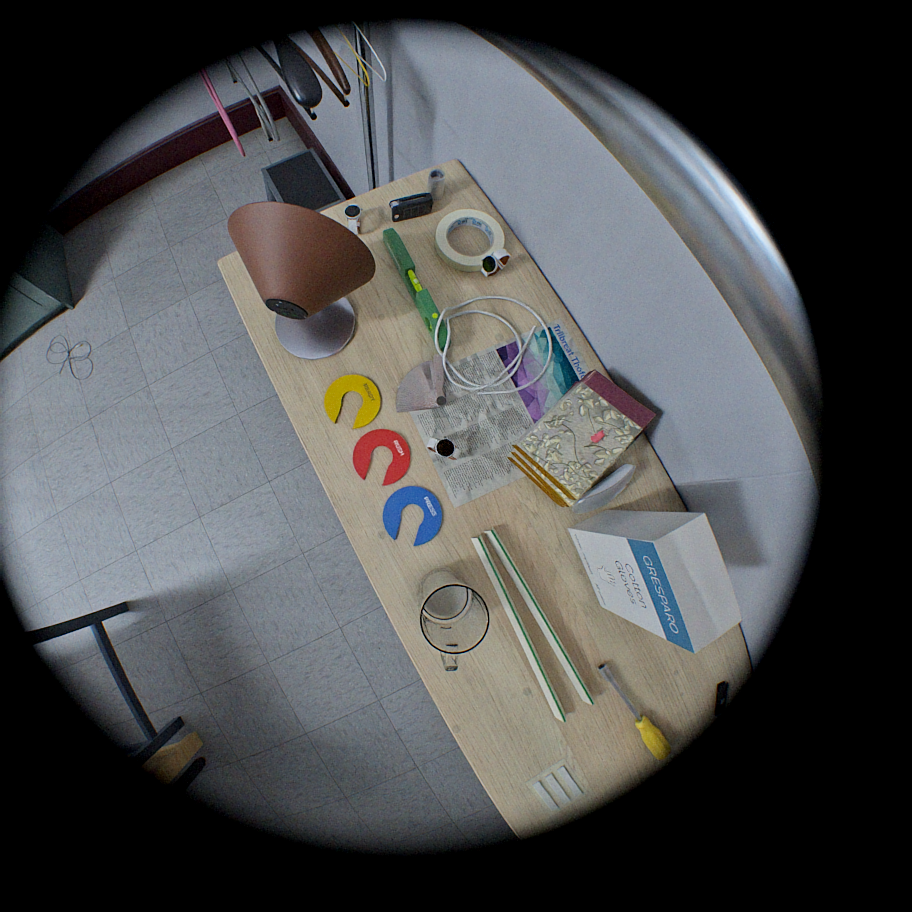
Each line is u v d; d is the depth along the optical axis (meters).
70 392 1.457
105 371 1.472
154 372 1.470
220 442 1.421
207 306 1.519
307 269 0.423
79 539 1.354
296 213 0.384
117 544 1.353
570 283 0.567
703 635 0.327
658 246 0.388
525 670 0.507
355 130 1.040
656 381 0.497
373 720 1.252
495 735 0.491
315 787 1.204
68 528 1.360
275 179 1.376
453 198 0.636
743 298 0.054
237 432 1.428
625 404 0.500
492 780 0.478
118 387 1.460
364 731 1.245
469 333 0.592
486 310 0.599
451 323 0.595
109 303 1.527
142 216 1.606
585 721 0.493
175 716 1.243
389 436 0.560
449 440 0.521
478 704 0.499
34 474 1.396
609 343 0.552
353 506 0.546
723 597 0.333
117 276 1.550
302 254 0.411
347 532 0.540
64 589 1.318
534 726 0.493
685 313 0.400
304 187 1.367
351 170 1.284
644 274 0.427
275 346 0.588
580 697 0.499
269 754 1.225
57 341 1.499
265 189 1.621
